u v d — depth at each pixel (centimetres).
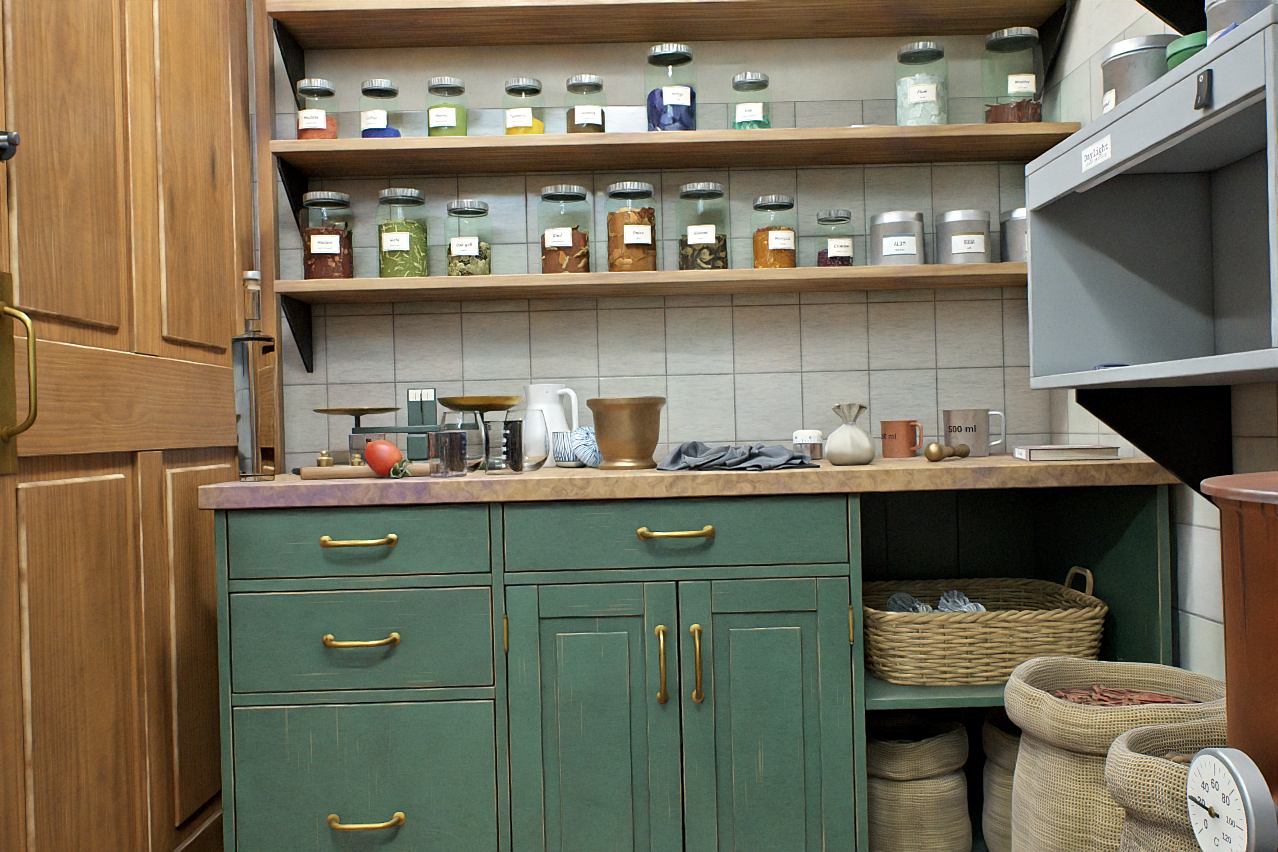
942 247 228.1
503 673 182.4
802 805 183.2
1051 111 237.0
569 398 241.4
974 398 242.3
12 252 144.4
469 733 182.4
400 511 182.1
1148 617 187.4
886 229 225.7
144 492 179.9
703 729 182.8
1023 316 242.3
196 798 198.8
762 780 183.1
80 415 159.4
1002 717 213.7
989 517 239.4
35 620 146.8
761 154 230.1
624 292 233.1
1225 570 78.6
